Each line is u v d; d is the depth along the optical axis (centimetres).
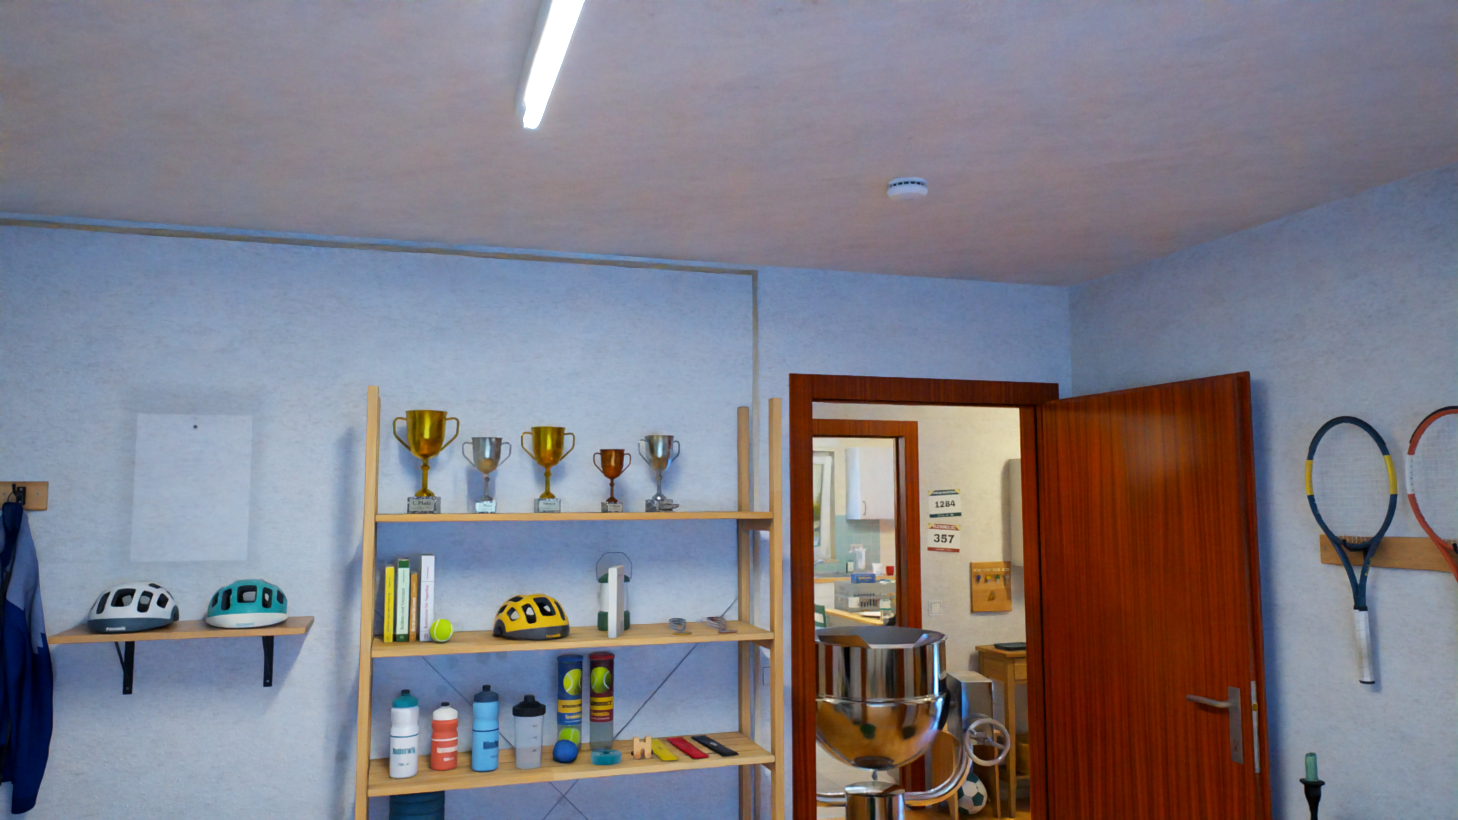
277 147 240.9
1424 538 257.9
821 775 624.1
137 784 290.5
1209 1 172.3
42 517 289.3
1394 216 269.7
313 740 305.3
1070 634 368.5
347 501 314.2
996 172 261.4
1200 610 312.1
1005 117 224.0
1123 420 346.0
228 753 298.1
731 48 189.4
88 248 298.9
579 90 208.4
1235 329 320.3
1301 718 293.3
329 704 307.5
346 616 311.1
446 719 294.8
